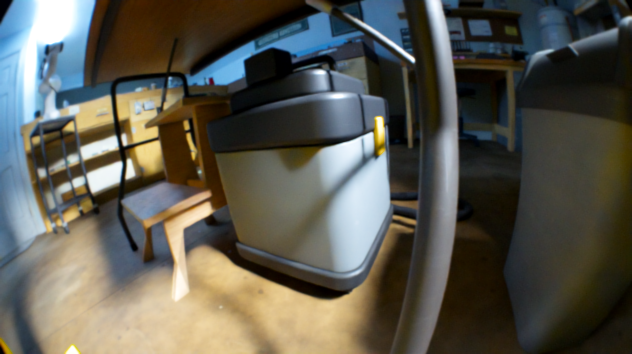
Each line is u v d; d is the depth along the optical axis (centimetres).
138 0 22.7
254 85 37.6
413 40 10.1
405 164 129.8
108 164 167.0
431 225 10.7
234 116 34.9
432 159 11.2
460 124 169.3
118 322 29.0
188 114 55.9
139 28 33.4
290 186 34.3
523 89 22.6
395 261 48.3
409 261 47.2
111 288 39.9
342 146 29.3
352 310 36.6
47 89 54.4
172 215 41.0
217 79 355.1
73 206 106.9
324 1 25.8
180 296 41.1
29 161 60.5
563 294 11.6
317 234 35.1
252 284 46.5
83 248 60.9
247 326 34.4
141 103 166.1
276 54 32.0
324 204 32.2
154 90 176.7
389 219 53.7
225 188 44.2
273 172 35.1
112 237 73.0
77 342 17.0
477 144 155.7
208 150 49.1
